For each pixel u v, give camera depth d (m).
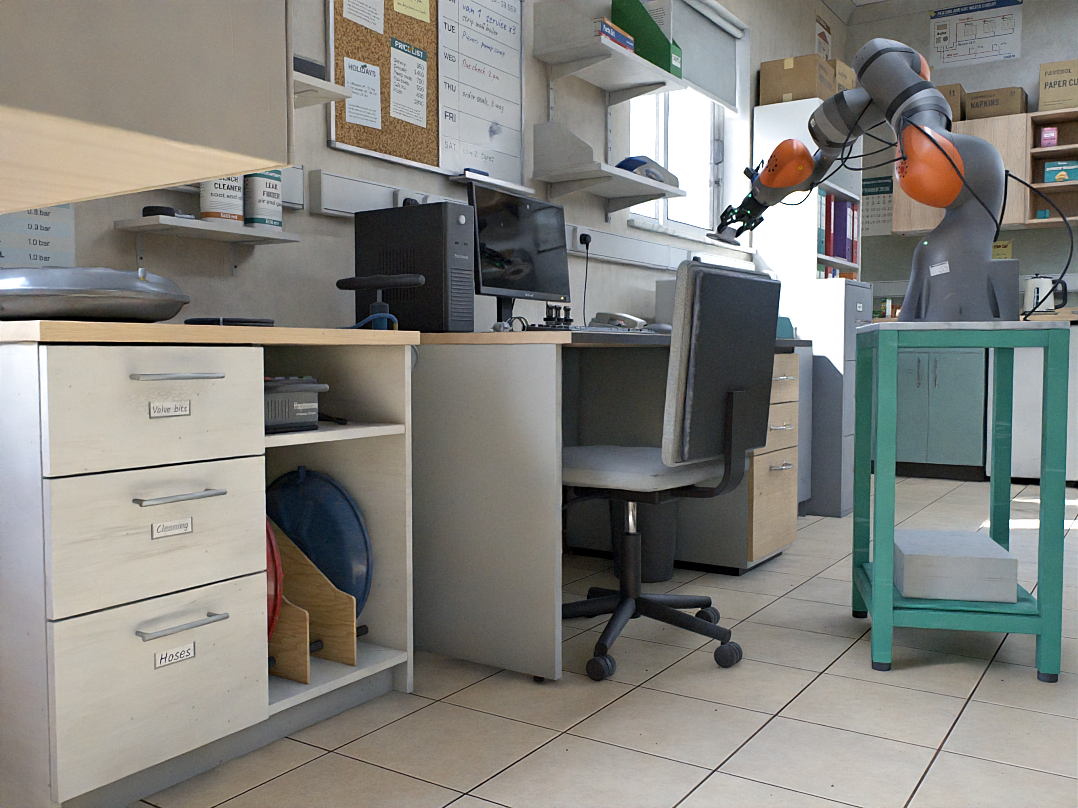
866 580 2.411
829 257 4.840
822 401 4.148
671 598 2.393
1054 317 4.991
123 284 1.459
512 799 1.530
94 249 1.904
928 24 5.836
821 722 1.848
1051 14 5.477
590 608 2.320
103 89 0.085
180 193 2.064
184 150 0.095
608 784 1.582
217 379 1.561
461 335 2.143
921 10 5.845
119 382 1.416
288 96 0.103
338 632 1.925
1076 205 5.433
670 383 1.999
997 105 5.405
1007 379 2.459
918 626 2.121
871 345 2.249
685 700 1.965
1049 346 2.033
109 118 0.086
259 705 1.652
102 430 1.395
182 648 1.519
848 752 1.708
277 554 1.742
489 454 2.120
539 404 2.042
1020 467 5.145
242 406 1.604
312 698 1.833
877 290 6.029
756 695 1.993
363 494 2.050
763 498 3.077
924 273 2.249
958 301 2.190
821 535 3.738
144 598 1.477
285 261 2.313
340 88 2.152
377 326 2.053
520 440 2.073
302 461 2.148
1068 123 5.437
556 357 2.017
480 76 2.917
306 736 1.782
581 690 2.023
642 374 3.195
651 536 2.947
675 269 4.030
